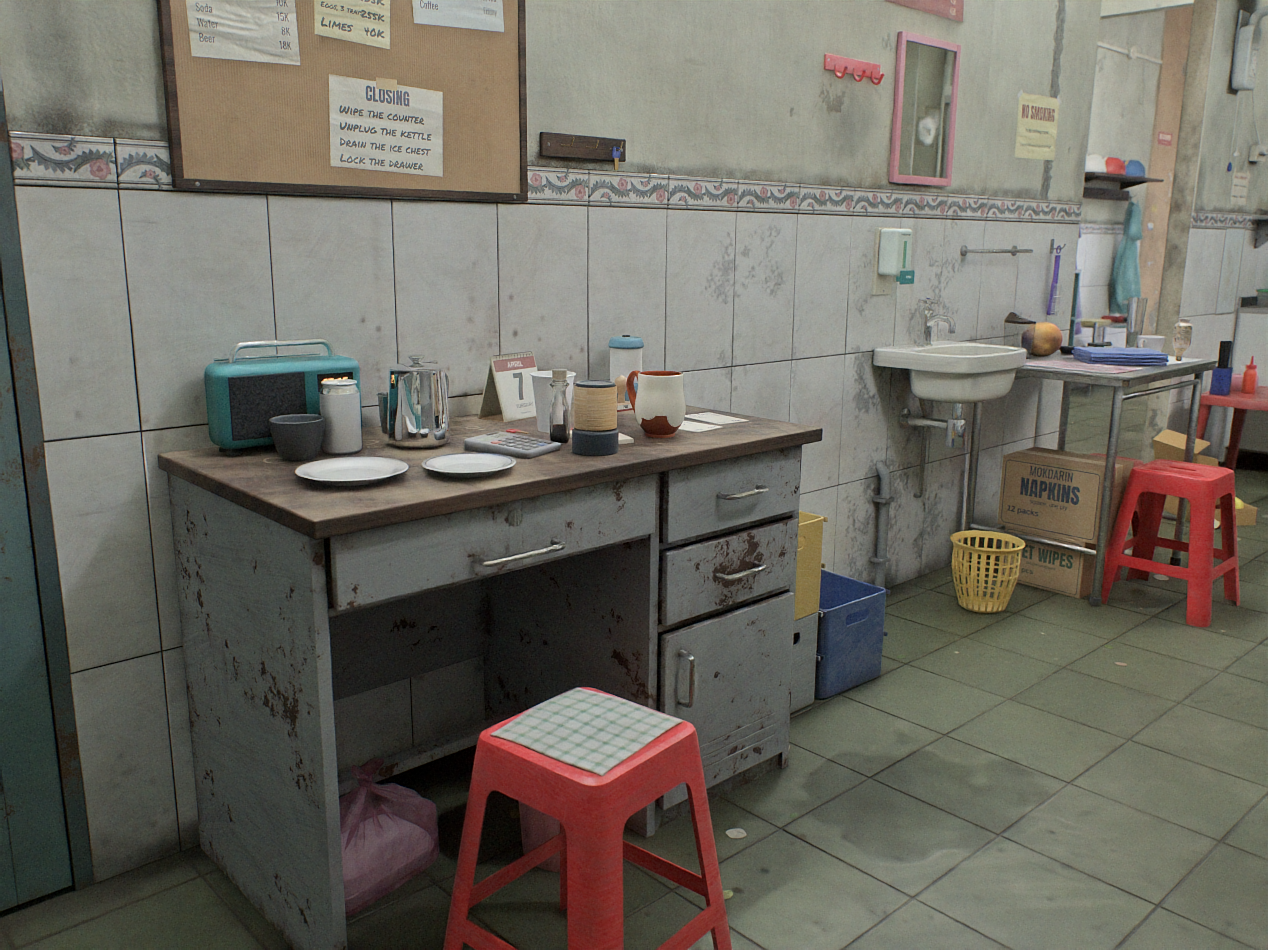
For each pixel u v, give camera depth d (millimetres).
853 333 3133
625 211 2448
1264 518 4443
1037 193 3741
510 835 2033
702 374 2717
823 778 2260
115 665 1830
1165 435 4508
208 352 1849
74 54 1632
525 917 1788
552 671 2178
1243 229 5172
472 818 1500
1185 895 1865
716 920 1567
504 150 2179
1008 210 3618
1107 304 8522
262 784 1699
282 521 1466
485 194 2158
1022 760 2347
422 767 2291
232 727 1763
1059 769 2308
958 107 3312
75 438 1728
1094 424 6709
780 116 2756
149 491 1819
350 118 1939
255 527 1570
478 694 2390
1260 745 2427
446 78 2060
